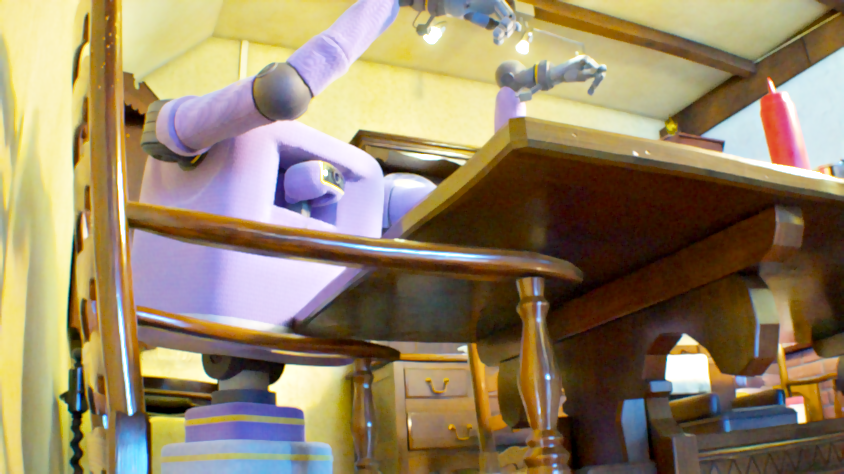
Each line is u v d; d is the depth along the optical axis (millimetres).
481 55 3389
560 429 1176
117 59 722
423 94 3451
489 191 757
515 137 671
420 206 850
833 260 1111
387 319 1276
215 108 1200
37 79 1220
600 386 1128
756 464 1066
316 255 740
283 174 1533
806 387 3049
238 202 1288
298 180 1417
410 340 1463
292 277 1359
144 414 633
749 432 1077
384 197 1683
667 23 3180
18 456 1213
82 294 778
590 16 3054
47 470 1694
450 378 2547
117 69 719
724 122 3712
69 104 1840
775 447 1094
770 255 850
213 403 1412
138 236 1431
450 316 1283
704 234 935
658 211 842
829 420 1162
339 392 2848
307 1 2917
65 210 2007
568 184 751
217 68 3055
